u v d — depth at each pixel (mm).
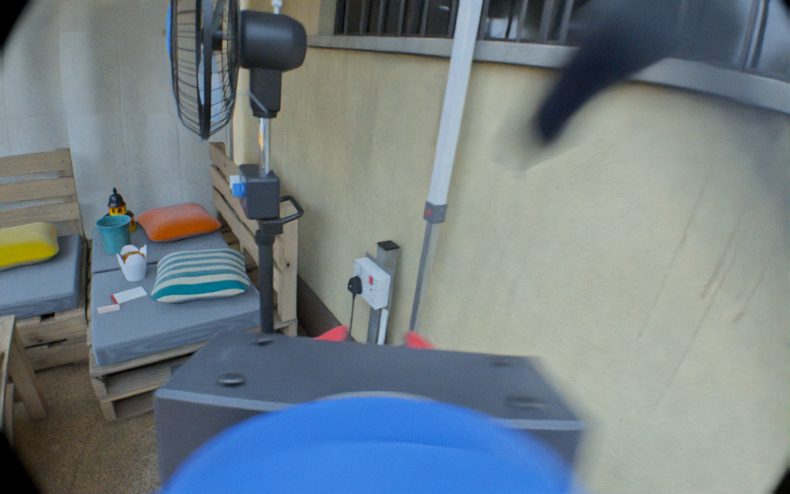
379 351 128
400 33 1165
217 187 2236
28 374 1194
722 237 560
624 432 732
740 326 551
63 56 1742
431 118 1049
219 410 89
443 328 1140
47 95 1769
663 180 620
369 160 1324
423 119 1075
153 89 2096
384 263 1199
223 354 112
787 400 496
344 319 1666
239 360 110
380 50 1129
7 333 1078
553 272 820
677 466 649
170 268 1555
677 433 647
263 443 57
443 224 1073
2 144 1698
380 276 1163
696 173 578
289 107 1805
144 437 1324
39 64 1677
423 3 1133
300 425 59
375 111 1253
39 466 1088
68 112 1864
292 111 1783
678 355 635
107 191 2097
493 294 965
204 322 1459
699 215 583
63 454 1170
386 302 1208
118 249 1791
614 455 754
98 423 1328
